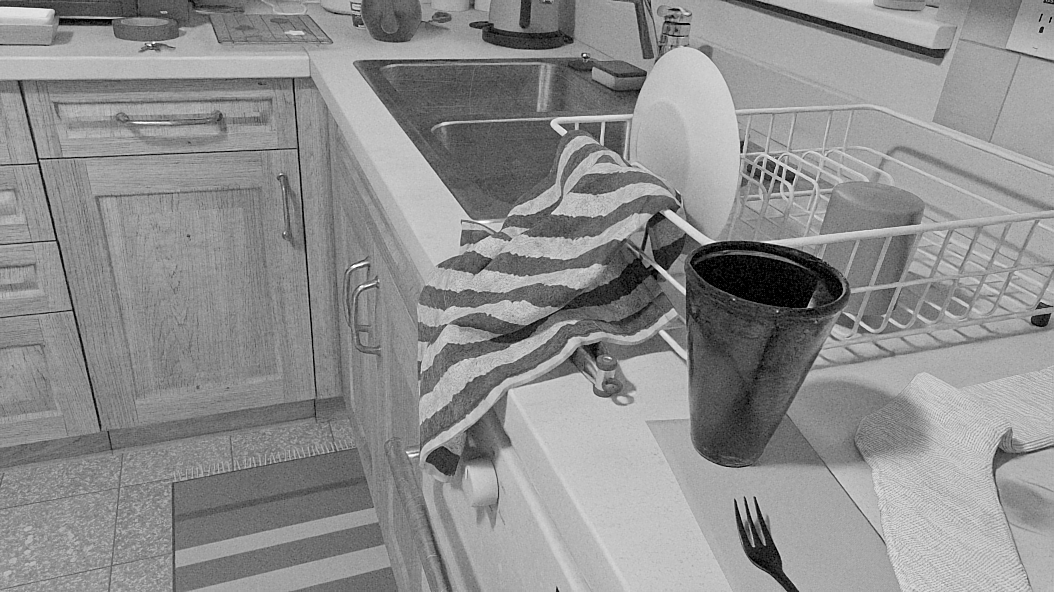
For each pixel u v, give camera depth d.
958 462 0.553
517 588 0.663
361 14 1.669
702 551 0.475
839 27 1.092
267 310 1.767
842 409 0.613
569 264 0.648
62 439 1.803
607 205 0.656
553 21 1.725
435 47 1.669
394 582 1.580
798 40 1.187
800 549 0.479
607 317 0.665
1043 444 0.584
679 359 0.660
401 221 0.906
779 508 0.509
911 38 0.963
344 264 1.628
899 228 0.608
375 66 1.477
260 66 1.497
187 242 1.630
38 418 1.694
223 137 1.559
